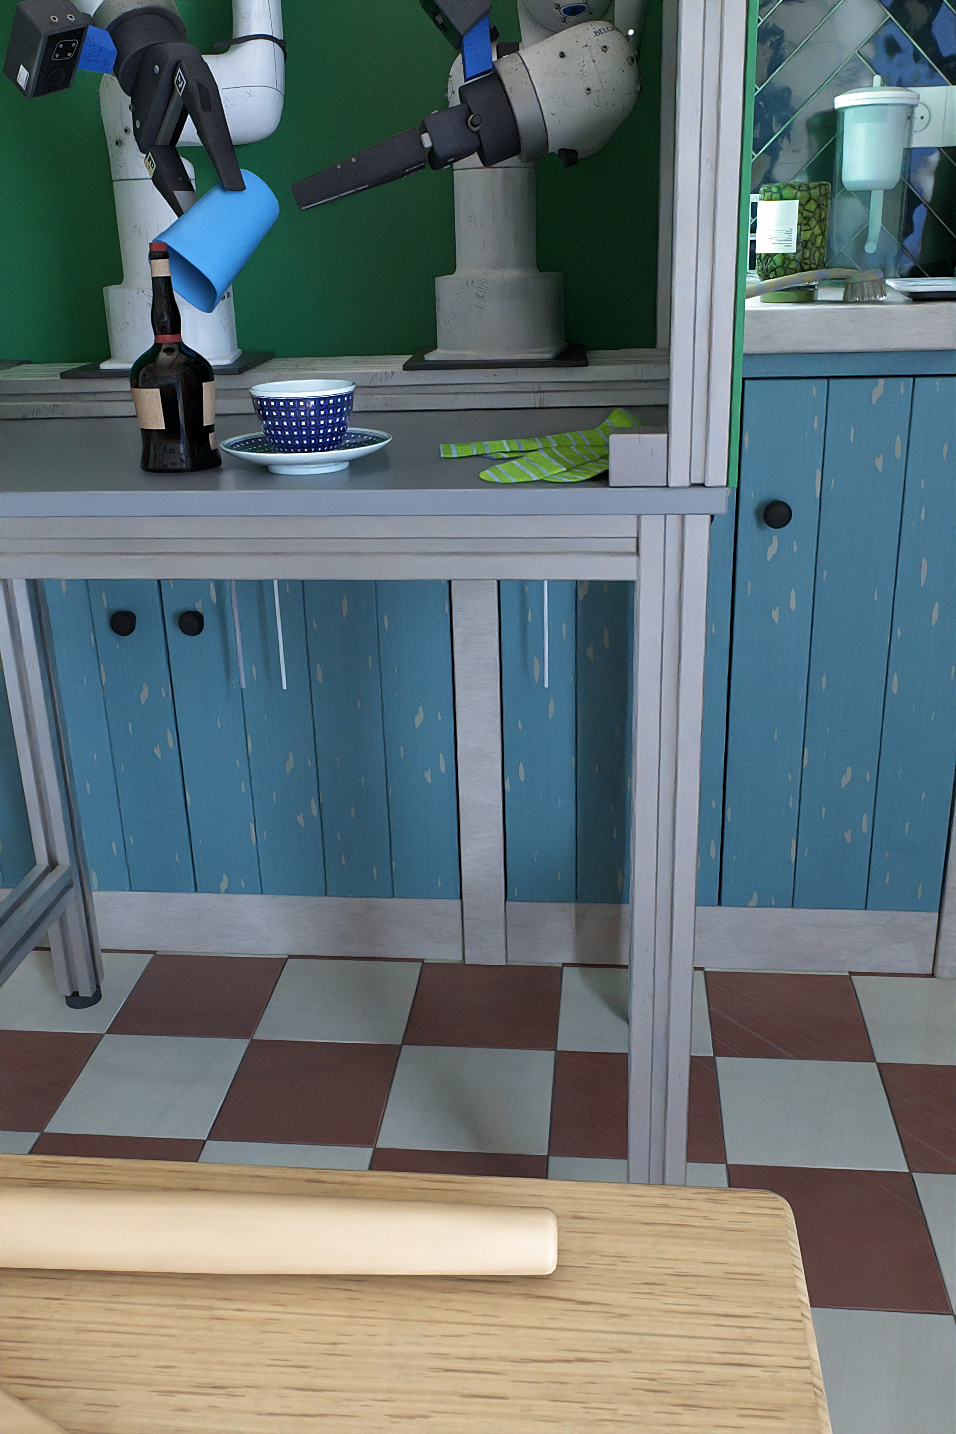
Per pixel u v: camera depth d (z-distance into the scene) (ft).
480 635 5.509
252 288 4.806
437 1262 1.003
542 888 5.934
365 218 4.671
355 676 5.650
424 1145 4.919
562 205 4.580
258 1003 5.856
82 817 6.046
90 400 4.227
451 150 3.217
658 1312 0.990
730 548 5.278
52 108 4.657
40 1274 1.044
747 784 5.646
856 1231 4.442
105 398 4.222
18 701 5.324
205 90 3.283
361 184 3.285
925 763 5.527
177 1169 1.157
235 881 6.087
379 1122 5.054
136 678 5.760
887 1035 5.495
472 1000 5.830
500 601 5.463
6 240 4.844
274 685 5.704
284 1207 1.024
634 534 2.931
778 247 5.021
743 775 5.632
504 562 2.989
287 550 3.076
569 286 4.676
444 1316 0.992
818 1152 4.821
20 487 3.085
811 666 5.424
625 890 5.895
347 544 3.054
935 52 6.220
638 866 3.233
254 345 4.880
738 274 2.677
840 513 5.182
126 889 6.165
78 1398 0.932
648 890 3.254
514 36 4.404
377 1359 0.956
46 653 5.340
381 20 4.433
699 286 2.722
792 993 5.812
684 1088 3.456
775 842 5.732
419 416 4.043
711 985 5.891
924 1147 4.831
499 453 3.301
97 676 5.776
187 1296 1.018
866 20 6.202
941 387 4.970
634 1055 3.436
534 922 6.033
